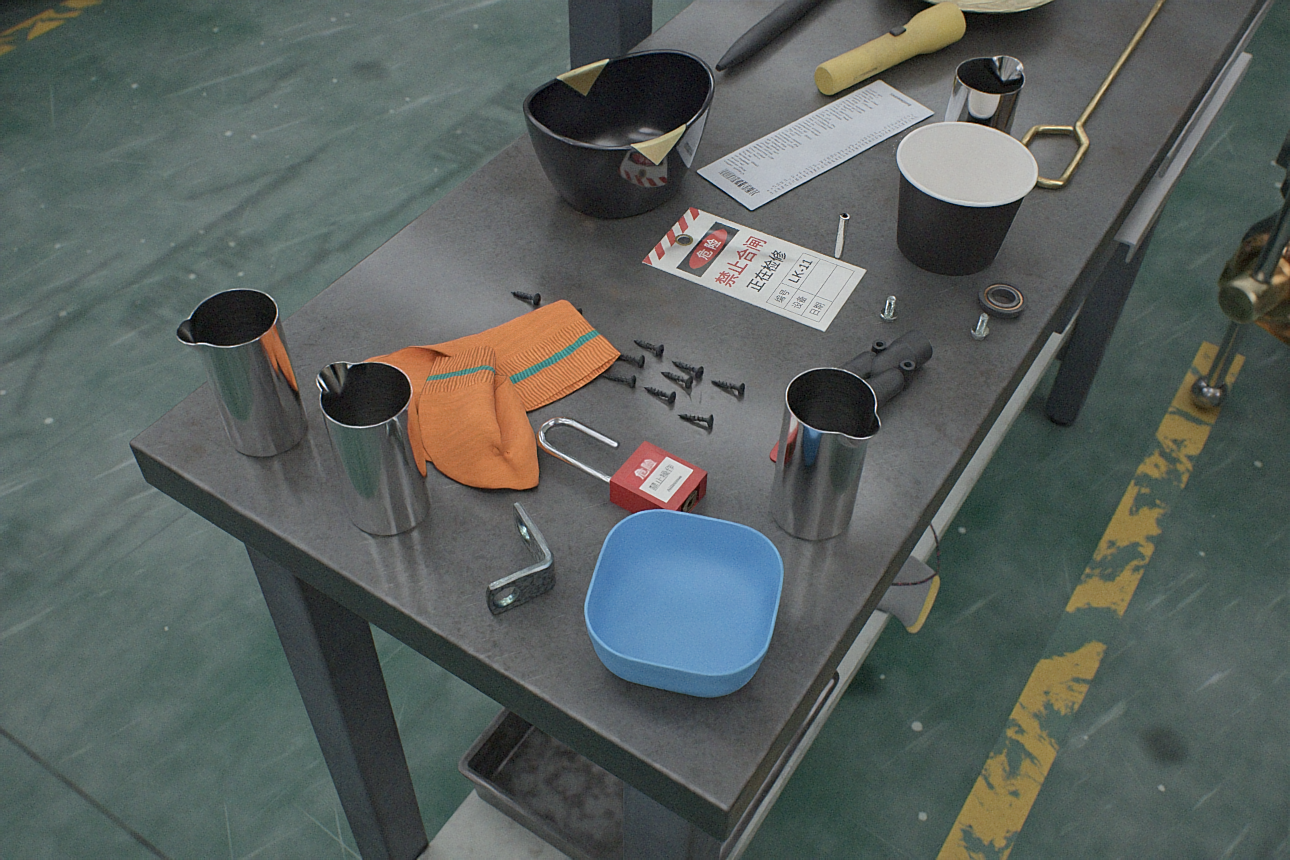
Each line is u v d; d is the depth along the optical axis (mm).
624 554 694
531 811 1203
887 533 734
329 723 1014
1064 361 1871
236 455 765
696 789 623
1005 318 864
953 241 865
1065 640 1689
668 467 739
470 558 716
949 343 846
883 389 790
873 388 787
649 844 784
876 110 1032
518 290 874
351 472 686
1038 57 1096
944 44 1084
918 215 866
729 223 928
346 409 704
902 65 1083
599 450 774
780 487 715
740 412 798
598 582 661
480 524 733
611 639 670
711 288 878
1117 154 999
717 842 826
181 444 770
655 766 631
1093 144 1008
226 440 773
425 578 706
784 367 827
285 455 766
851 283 884
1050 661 1666
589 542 726
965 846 1489
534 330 835
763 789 1223
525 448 750
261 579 884
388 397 708
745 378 819
